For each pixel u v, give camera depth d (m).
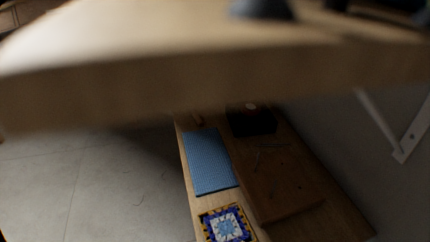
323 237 0.381
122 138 1.152
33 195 0.829
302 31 0.086
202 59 0.071
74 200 0.835
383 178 0.363
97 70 0.063
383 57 0.095
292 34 0.081
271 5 0.091
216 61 0.073
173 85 0.074
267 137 0.603
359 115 0.402
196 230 0.388
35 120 0.065
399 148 0.297
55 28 0.084
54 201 0.820
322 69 0.089
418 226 0.297
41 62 0.057
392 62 0.099
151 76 0.069
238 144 0.576
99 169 0.975
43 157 1.007
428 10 0.135
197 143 0.567
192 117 0.665
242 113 0.620
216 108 0.085
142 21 0.091
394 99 0.326
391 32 0.101
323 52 0.084
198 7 0.120
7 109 0.060
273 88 0.087
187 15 0.102
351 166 0.438
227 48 0.071
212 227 0.380
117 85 0.068
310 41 0.079
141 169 0.990
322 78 0.092
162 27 0.083
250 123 0.583
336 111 0.461
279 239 0.379
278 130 0.629
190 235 0.758
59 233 0.716
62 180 0.908
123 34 0.075
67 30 0.081
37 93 0.061
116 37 0.072
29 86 0.059
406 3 0.201
